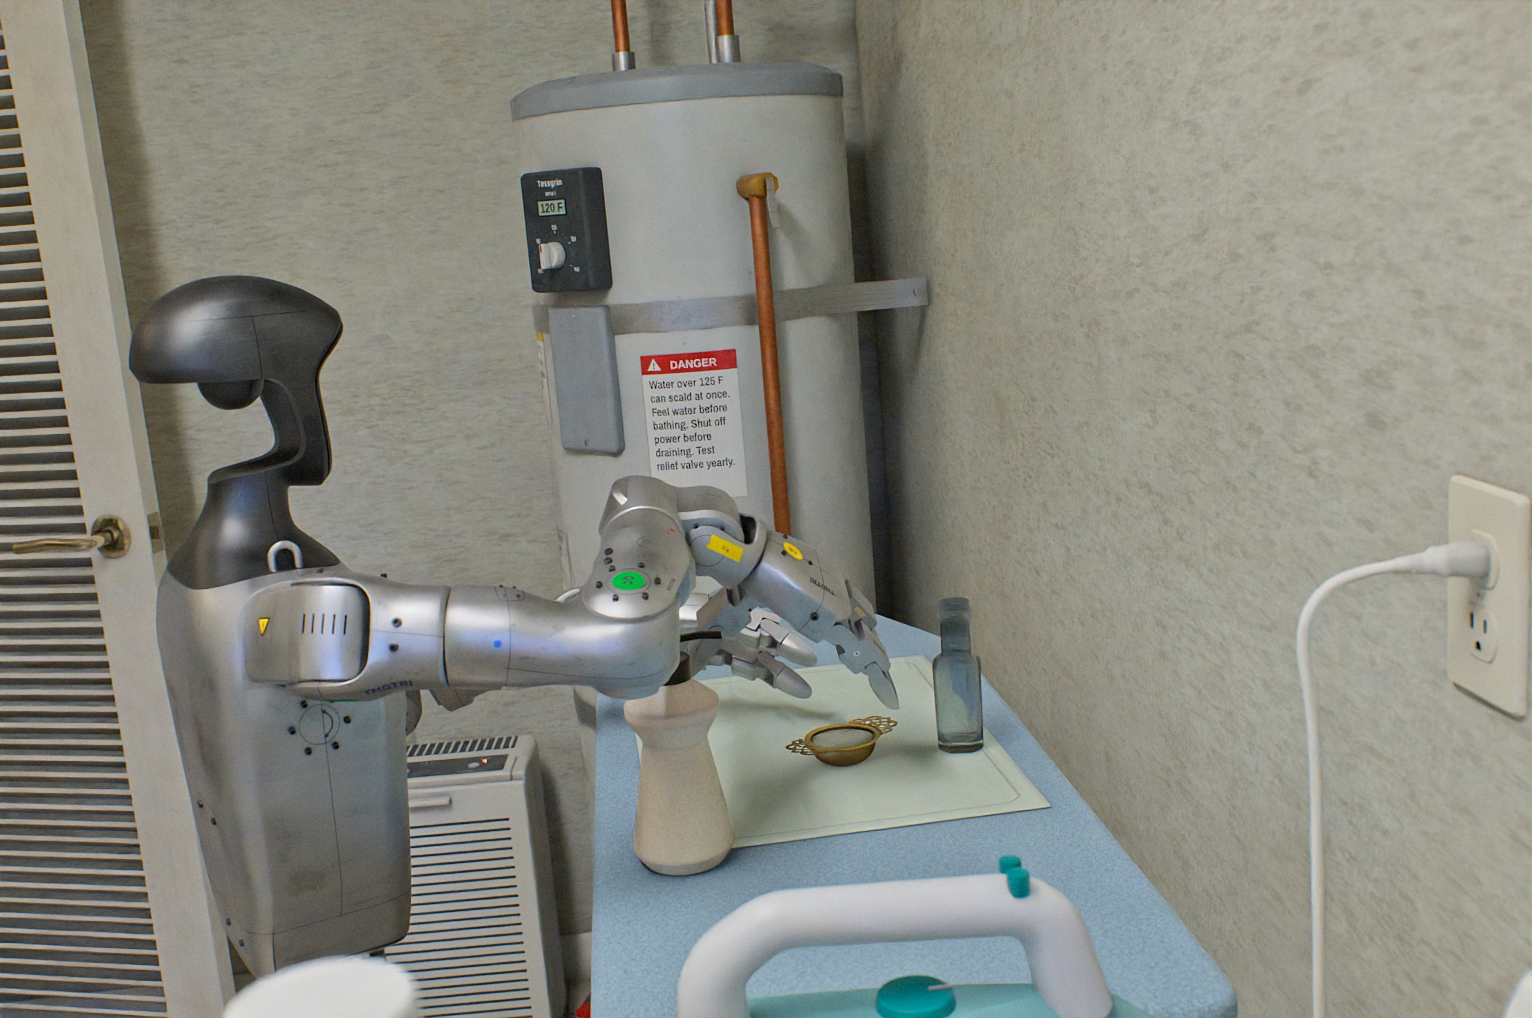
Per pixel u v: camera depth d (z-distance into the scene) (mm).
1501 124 769
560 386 2187
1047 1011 813
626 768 1356
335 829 1079
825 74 2159
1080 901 1045
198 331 1038
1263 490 1102
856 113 2613
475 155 2559
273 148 2523
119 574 2290
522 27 2529
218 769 1052
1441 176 828
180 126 2501
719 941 790
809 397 2182
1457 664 851
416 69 2524
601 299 2125
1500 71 765
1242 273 1102
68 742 2378
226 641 1027
